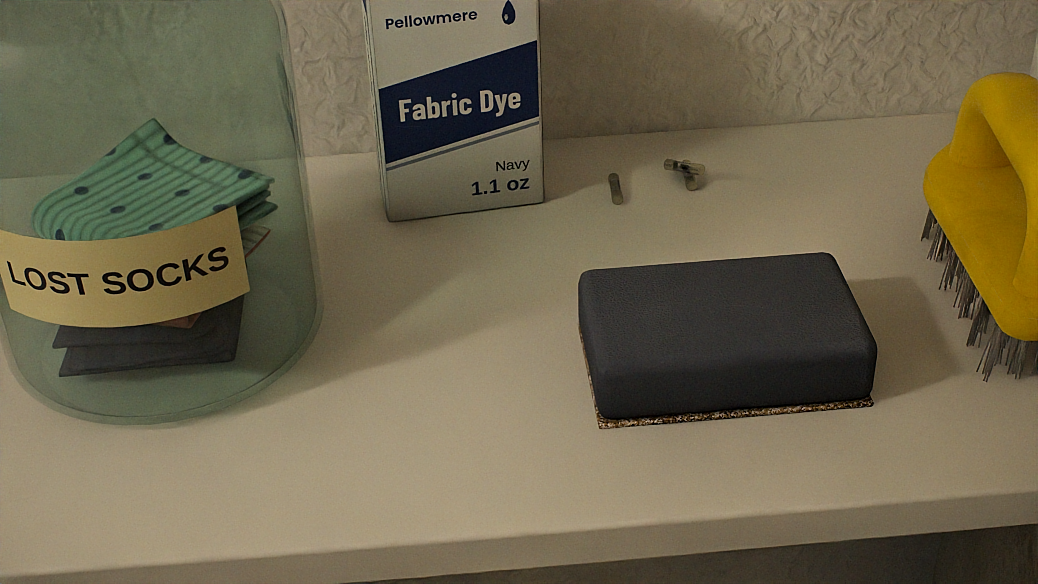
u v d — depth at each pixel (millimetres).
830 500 470
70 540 466
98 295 471
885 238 598
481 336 551
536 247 602
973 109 552
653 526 465
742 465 485
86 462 498
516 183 621
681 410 501
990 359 510
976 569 805
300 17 635
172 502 479
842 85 678
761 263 536
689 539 470
